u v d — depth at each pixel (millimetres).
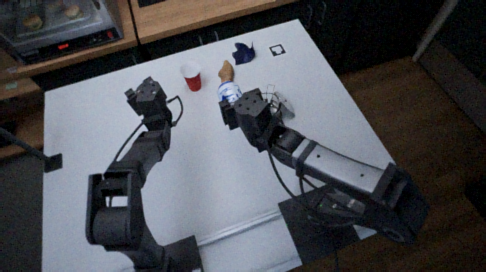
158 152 633
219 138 1013
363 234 834
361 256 1616
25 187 1900
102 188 470
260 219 851
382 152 963
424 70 2281
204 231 856
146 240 532
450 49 1989
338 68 2137
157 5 1370
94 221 456
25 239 1730
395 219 436
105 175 504
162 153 658
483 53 1780
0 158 1866
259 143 638
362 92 2192
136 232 476
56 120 1079
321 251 792
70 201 916
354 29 1793
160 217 881
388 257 1608
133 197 472
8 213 1815
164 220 876
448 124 2025
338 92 1095
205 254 823
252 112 558
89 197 463
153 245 567
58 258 831
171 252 804
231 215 877
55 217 892
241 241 838
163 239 848
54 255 835
